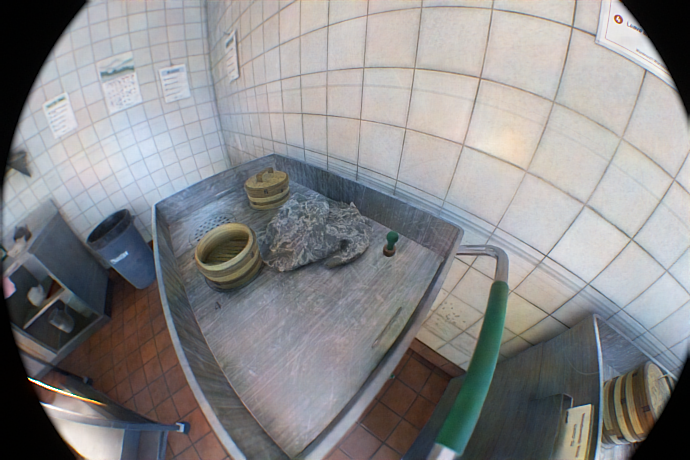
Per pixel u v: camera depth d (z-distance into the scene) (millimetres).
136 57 480
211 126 1311
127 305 860
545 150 230
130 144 794
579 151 180
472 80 258
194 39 731
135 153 862
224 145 1512
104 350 535
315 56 445
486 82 243
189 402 569
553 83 158
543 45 130
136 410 395
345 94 469
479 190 371
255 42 555
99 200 715
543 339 372
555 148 213
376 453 535
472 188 381
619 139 109
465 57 238
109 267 917
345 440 584
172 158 1159
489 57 209
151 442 249
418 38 266
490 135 296
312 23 371
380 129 465
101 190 708
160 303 967
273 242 424
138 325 785
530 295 371
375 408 711
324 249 411
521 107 224
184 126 1112
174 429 375
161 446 264
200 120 1199
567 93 149
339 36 361
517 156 277
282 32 449
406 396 754
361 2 265
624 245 153
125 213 892
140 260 949
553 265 300
